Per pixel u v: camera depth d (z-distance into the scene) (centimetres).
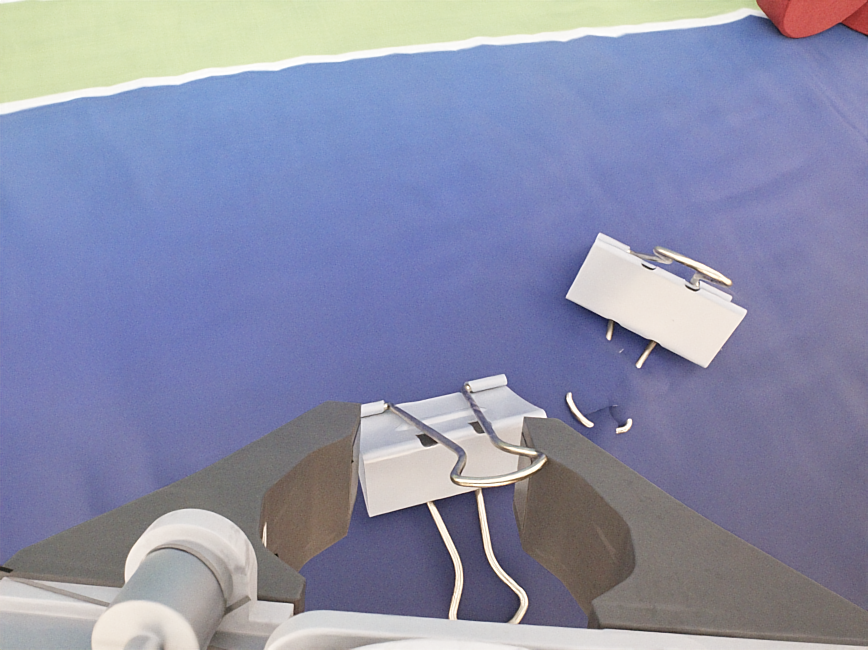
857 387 22.1
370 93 26.9
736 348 22.2
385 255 22.9
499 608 17.4
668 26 31.2
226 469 12.2
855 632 8.7
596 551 12.4
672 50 30.5
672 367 21.6
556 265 23.4
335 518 14.4
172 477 18.3
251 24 28.4
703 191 26.0
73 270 21.3
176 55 27.0
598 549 12.3
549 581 17.9
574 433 15.3
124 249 21.9
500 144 26.2
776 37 31.6
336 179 24.4
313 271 22.3
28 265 21.3
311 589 17.2
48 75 25.7
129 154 24.1
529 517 14.6
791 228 25.5
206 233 22.6
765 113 28.9
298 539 13.2
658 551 10.5
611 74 29.1
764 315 23.1
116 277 21.4
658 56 30.2
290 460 12.8
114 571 8.9
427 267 22.8
